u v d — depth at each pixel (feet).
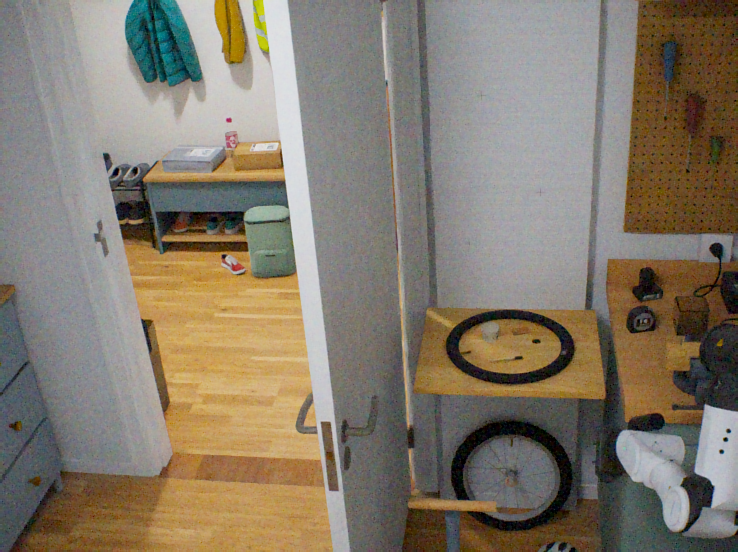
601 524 9.272
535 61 7.518
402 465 9.496
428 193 8.497
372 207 7.316
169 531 10.085
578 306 8.651
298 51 4.804
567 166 7.949
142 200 17.063
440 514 10.036
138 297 14.798
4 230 9.425
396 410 8.954
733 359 4.623
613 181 8.163
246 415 11.854
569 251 8.369
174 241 16.521
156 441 10.841
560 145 7.860
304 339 13.354
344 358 6.213
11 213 9.303
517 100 7.713
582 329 8.366
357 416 6.753
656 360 7.415
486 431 9.413
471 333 8.441
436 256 8.603
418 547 9.630
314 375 5.754
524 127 7.826
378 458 7.819
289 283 14.853
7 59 8.421
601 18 7.446
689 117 7.543
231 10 14.622
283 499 10.422
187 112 16.005
